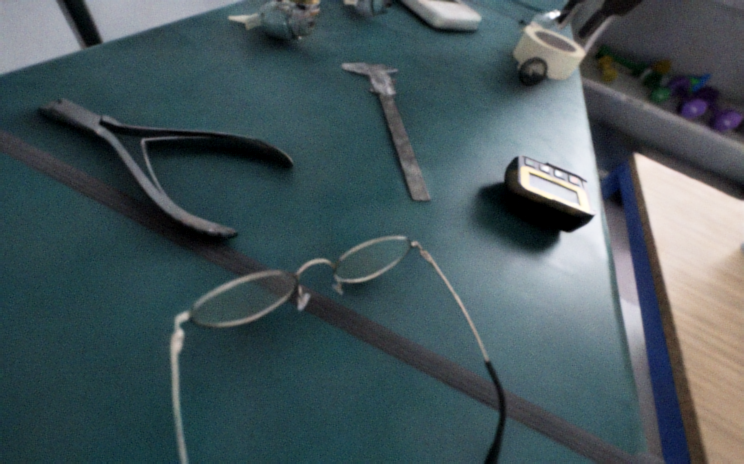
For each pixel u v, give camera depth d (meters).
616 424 0.177
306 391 0.152
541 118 0.406
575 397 0.181
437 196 0.263
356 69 0.366
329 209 0.227
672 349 0.359
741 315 0.408
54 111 0.211
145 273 0.169
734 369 0.350
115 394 0.134
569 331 0.209
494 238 0.248
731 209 0.586
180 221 0.180
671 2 1.275
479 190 0.281
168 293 0.165
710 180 1.578
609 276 0.253
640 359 0.649
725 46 1.301
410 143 0.302
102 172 0.202
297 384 0.153
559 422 0.170
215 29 0.352
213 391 0.143
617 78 1.231
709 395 0.321
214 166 0.227
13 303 0.146
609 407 0.183
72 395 0.131
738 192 1.566
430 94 0.375
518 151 0.340
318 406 0.149
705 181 1.557
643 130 1.626
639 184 0.571
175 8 0.490
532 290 0.224
